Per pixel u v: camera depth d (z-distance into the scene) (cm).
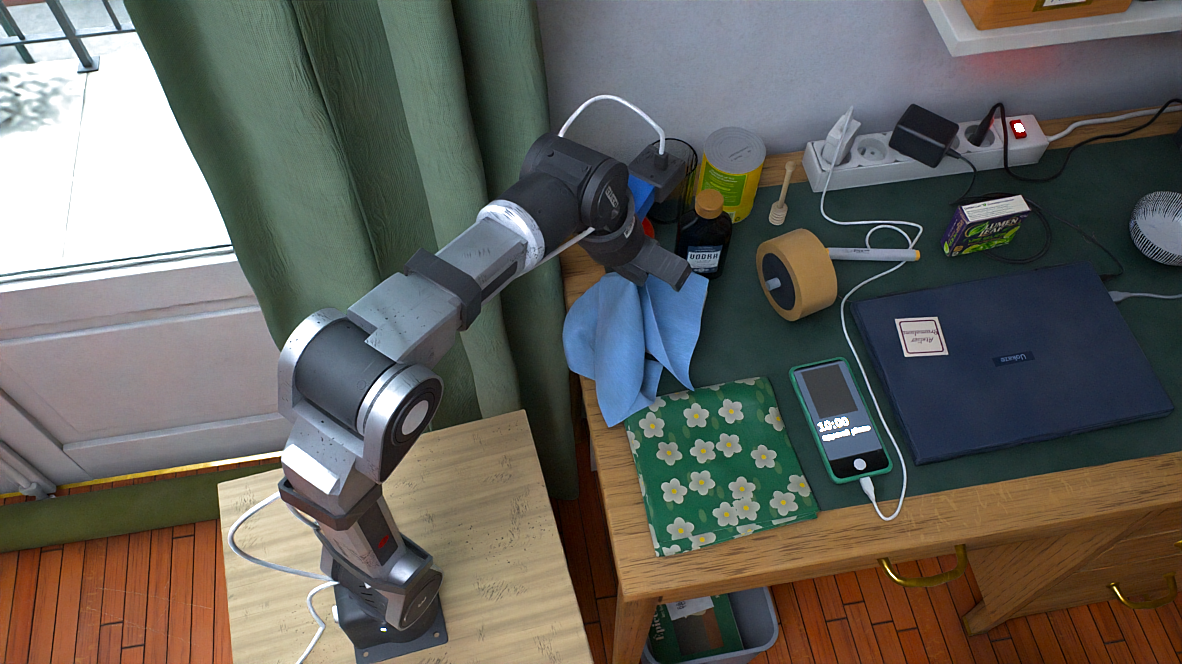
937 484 106.8
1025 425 108.1
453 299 65.5
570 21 108.7
